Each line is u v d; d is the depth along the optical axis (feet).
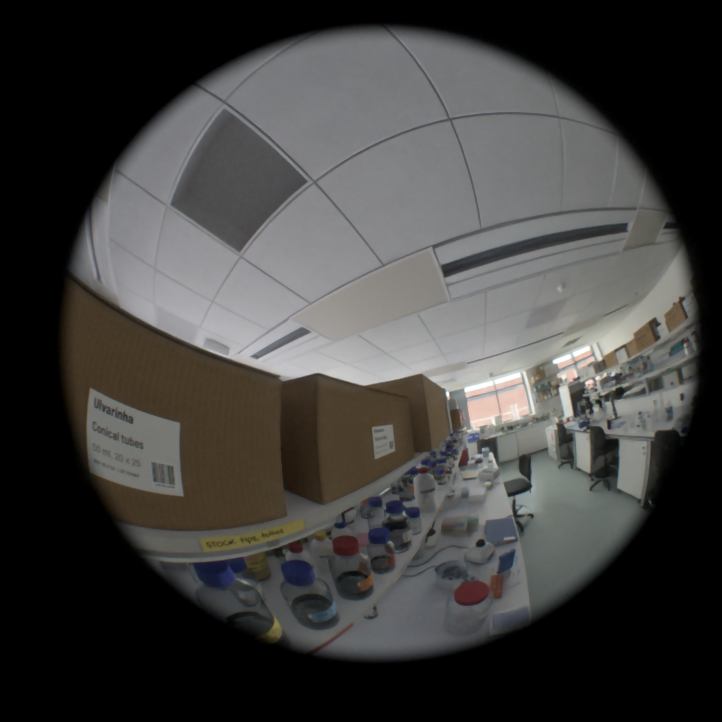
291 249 2.620
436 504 1.899
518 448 11.868
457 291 4.031
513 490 4.271
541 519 2.895
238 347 5.616
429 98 0.623
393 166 1.573
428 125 0.998
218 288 2.951
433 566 1.408
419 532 1.247
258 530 0.279
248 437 0.462
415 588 0.912
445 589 0.755
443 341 6.640
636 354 1.899
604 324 6.584
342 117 0.882
